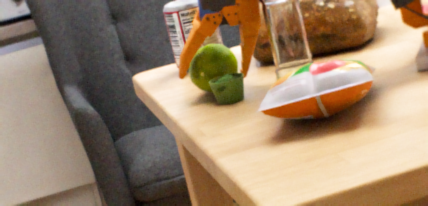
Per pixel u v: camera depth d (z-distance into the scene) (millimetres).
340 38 1322
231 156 1003
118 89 2777
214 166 1013
